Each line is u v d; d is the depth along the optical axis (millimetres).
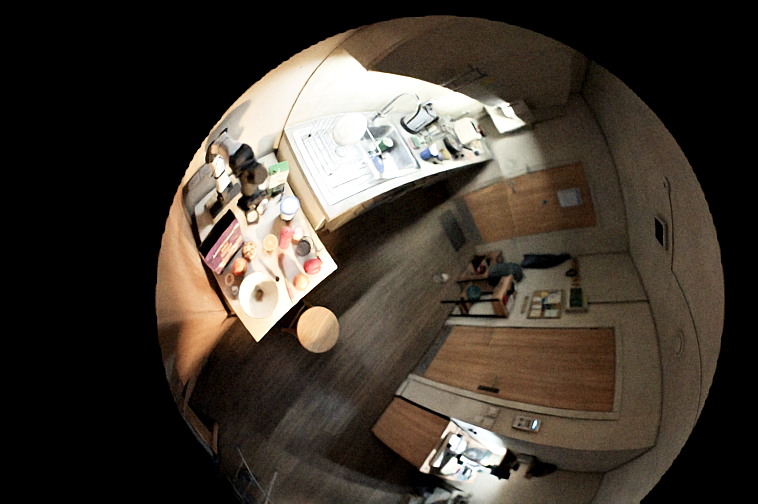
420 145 1098
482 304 2618
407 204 2230
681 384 343
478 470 1362
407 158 1098
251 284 561
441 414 1589
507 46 158
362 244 1797
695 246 254
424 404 1733
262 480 616
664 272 770
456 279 2889
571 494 1139
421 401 1778
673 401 376
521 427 1134
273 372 1110
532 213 2393
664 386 590
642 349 973
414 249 2303
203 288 311
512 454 1675
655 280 985
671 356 589
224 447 443
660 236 691
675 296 599
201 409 396
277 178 525
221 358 754
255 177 283
